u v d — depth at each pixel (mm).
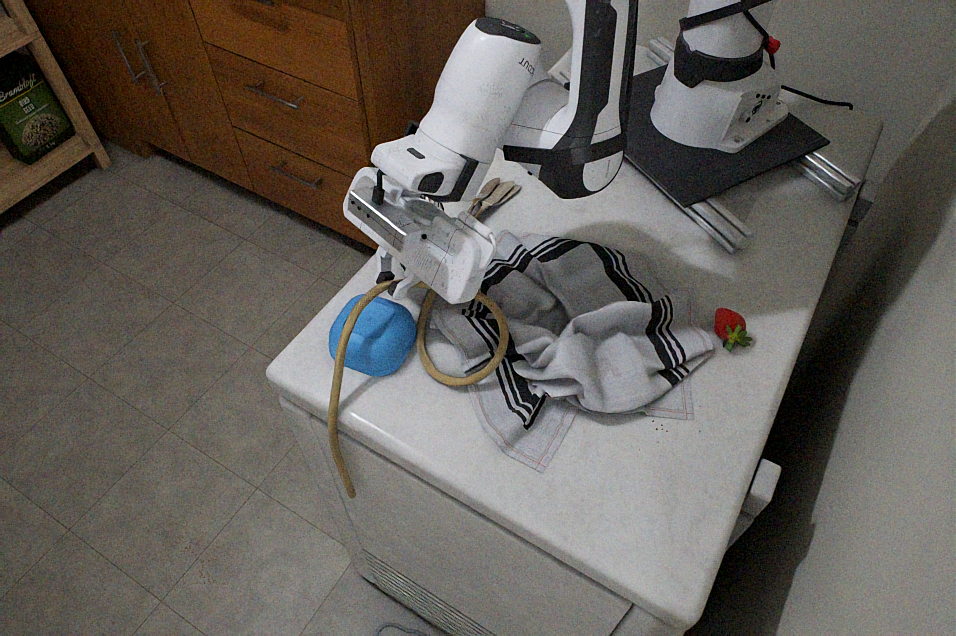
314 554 1513
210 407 1744
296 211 2043
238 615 1433
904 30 1371
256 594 1459
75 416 1726
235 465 1645
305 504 1585
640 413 775
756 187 1016
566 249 917
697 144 1013
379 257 781
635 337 836
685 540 685
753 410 779
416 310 867
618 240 946
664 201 996
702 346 813
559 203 992
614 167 704
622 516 700
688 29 928
